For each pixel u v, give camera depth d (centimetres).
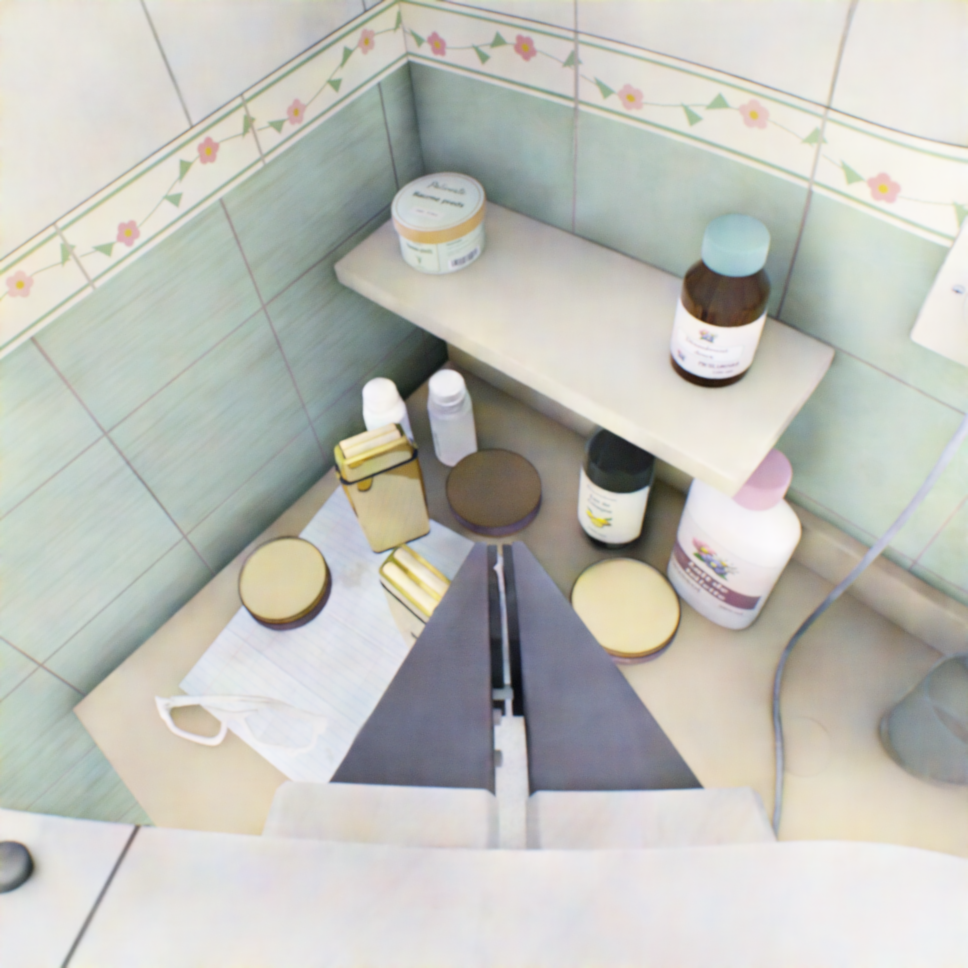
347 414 71.7
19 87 37.2
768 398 42.4
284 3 45.1
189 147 45.7
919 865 5.8
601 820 7.9
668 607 55.6
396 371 73.8
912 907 5.5
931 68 29.5
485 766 9.4
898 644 51.1
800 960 5.2
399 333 70.9
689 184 43.9
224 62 44.4
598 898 6.0
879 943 5.3
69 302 45.3
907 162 32.6
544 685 10.8
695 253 47.1
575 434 68.5
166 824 55.9
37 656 58.9
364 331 67.0
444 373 62.0
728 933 5.5
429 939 5.9
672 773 8.8
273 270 55.6
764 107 36.8
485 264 54.1
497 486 64.7
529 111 49.4
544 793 8.4
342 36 49.3
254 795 55.9
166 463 58.0
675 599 55.9
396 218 52.9
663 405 43.7
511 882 6.4
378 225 61.2
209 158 47.0
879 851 5.9
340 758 56.0
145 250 47.2
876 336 40.5
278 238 54.4
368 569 64.8
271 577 64.5
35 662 59.1
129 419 53.3
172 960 5.9
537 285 51.7
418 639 12.3
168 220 47.2
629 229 49.9
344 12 48.4
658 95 41.3
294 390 64.3
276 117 49.0
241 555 68.6
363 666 59.9
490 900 6.2
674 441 42.2
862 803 45.7
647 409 43.8
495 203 58.1
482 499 64.2
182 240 48.8
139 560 61.5
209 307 53.2
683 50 38.2
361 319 65.8
